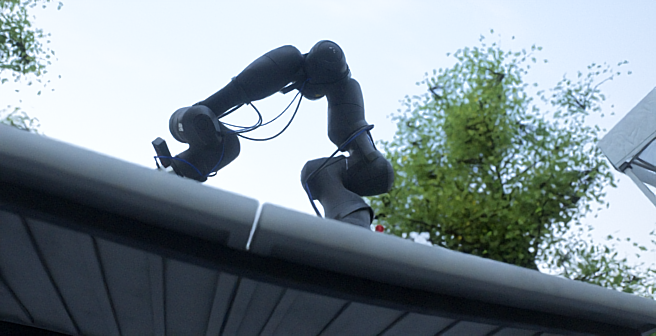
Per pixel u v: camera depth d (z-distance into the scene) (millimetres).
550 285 541
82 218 398
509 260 7694
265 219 431
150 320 679
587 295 559
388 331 637
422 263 475
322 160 903
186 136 795
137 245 413
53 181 401
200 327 683
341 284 478
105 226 404
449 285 531
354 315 608
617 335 606
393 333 643
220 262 434
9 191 382
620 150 1847
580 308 569
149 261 500
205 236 462
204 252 435
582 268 7149
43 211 383
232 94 938
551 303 579
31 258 522
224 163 859
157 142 816
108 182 383
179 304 613
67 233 478
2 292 623
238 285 531
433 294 522
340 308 590
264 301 583
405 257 471
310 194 837
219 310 592
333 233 456
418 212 7298
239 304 570
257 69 883
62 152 382
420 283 527
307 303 581
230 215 417
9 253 530
